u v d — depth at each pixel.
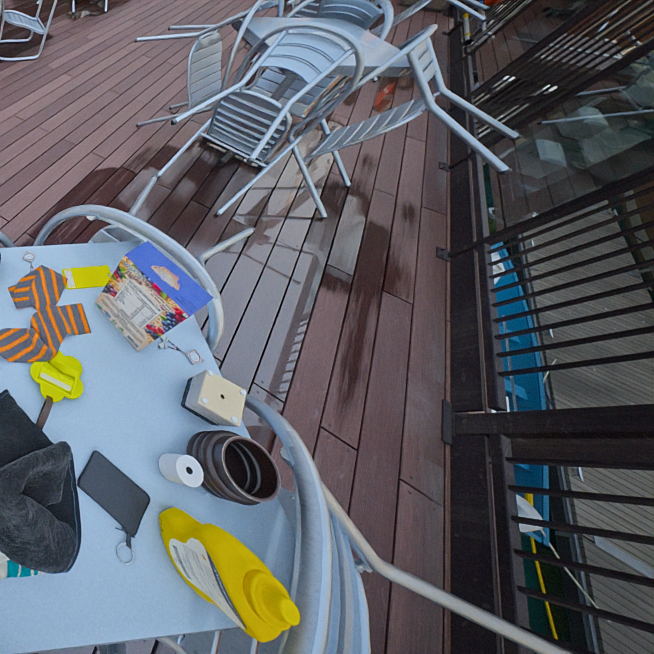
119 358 0.578
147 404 0.531
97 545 0.424
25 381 0.552
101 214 0.661
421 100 1.461
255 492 0.414
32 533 0.369
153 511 0.446
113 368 0.567
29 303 0.633
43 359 0.560
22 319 0.623
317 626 0.309
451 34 3.506
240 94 1.499
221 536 0.333
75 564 0.413
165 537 0.416
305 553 0.348
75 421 0.515
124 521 0.431
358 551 0.474
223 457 0.414
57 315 0.610
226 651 0.545
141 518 0.434
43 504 0.420
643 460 0.821
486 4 2.960
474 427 1.092
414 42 1.266
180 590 0.399
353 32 1.591
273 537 0.430
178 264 0.609
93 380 0.554
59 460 0.422
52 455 0.417
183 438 0.501
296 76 1.670
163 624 0.382
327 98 1.799
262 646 0.519
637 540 0.707
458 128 1.295
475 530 0.931
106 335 0.605
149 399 0.536
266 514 0.445
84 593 0.397
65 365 0.560
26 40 3.300
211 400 0.473
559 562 0.773
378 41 1.521
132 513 0.436
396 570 0.482
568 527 0.794
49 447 0.433
